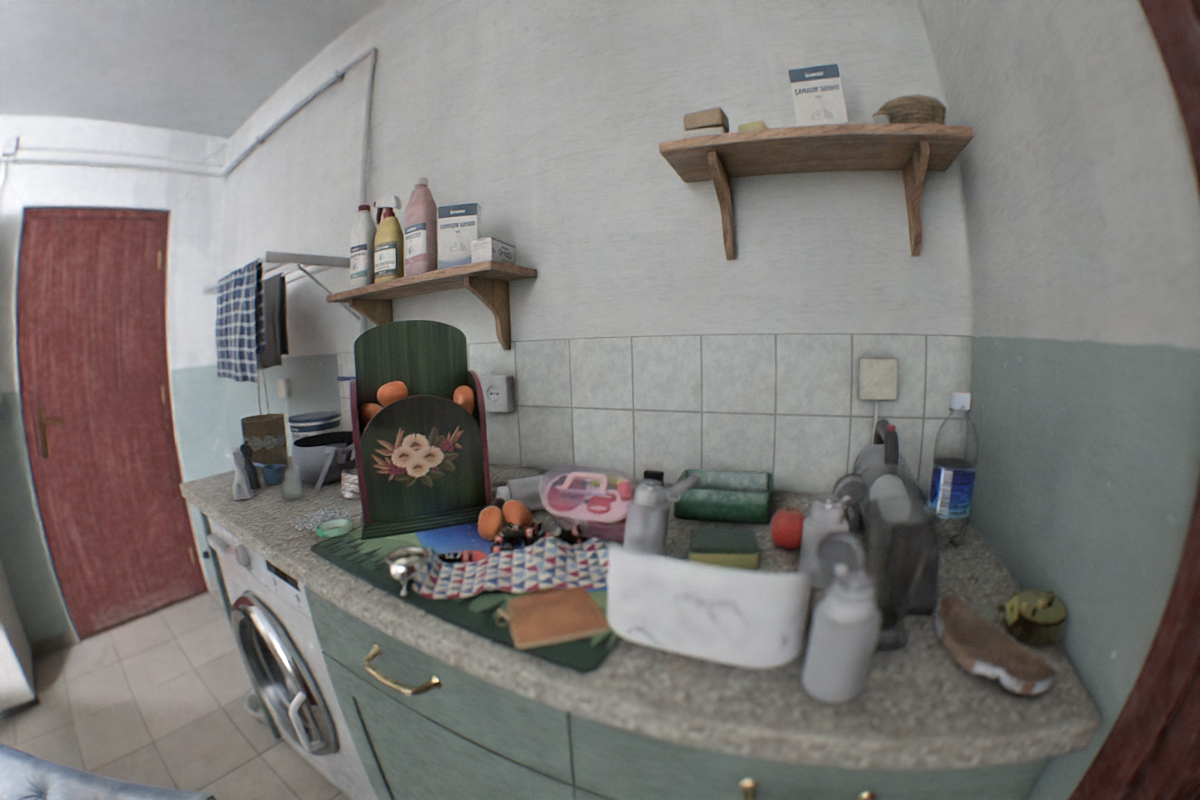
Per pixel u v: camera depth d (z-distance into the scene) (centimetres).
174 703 103.9
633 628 43.0
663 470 96.1
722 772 36.1
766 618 36.5
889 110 57.1
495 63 104.0
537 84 99.4
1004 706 22.6
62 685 79.4
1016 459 46.5
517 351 109.2
